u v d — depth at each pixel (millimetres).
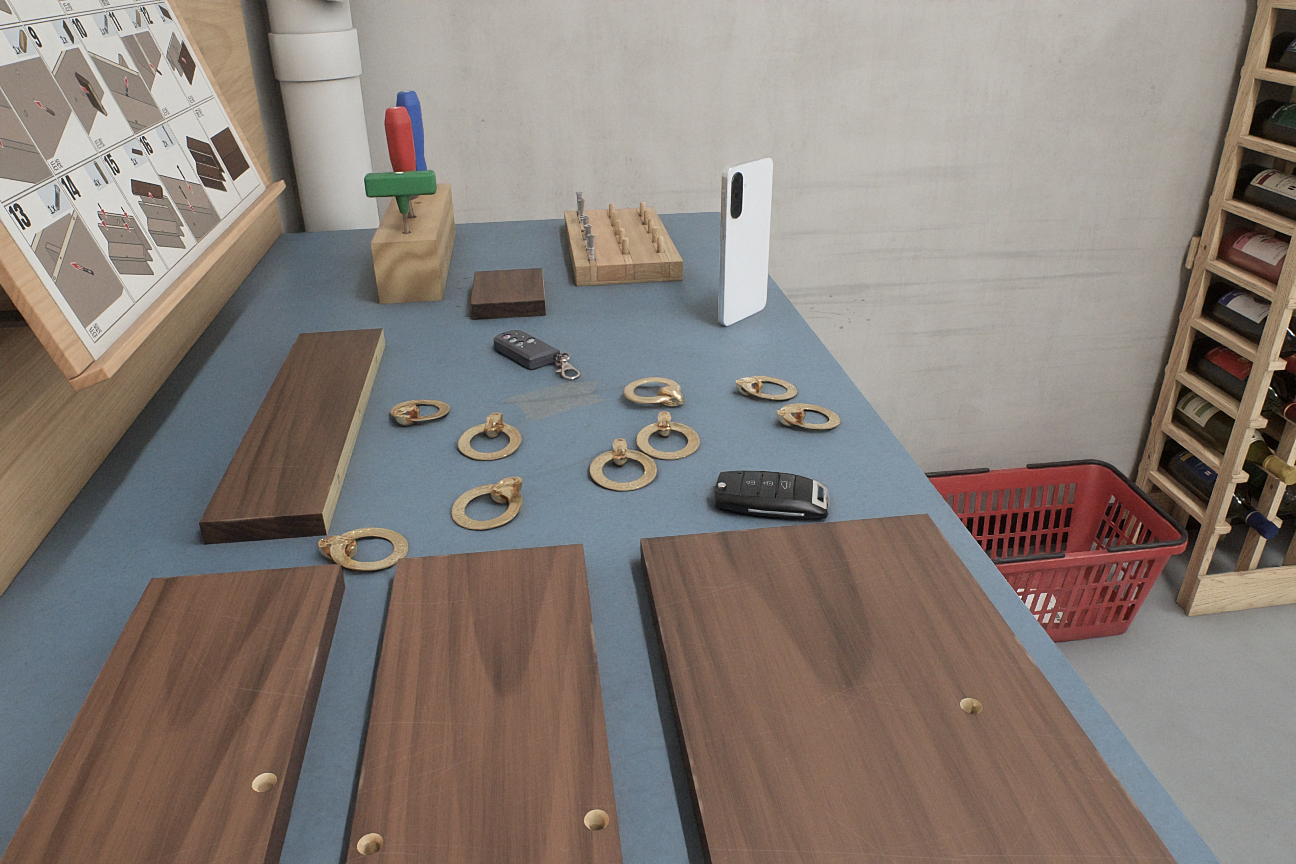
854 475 685
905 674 473
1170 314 1753
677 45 1407
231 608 524
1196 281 1671
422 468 700
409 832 390
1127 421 1859
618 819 417
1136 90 1535
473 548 607
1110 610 1659
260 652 491
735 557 565
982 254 1641
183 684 469
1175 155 1600
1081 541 1865
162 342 844
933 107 1505
